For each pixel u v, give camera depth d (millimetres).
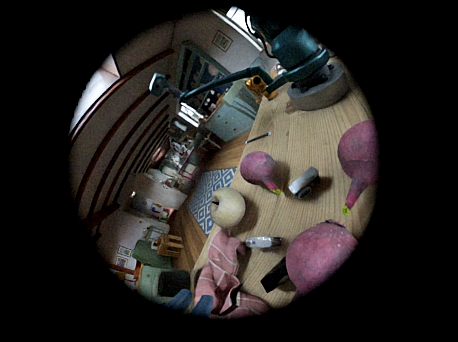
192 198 2869
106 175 1509
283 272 67
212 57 1257
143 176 2755
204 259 205
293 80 151
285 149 195
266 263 107
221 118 2097
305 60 106
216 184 2042
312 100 148
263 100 429
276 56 134
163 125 3928
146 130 2573
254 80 310
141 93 1460
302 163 149
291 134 199
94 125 820
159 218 4496
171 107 3052
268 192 180
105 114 932
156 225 3126
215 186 2032
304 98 157
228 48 1048
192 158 3814
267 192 182
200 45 1086
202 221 1708
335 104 123
